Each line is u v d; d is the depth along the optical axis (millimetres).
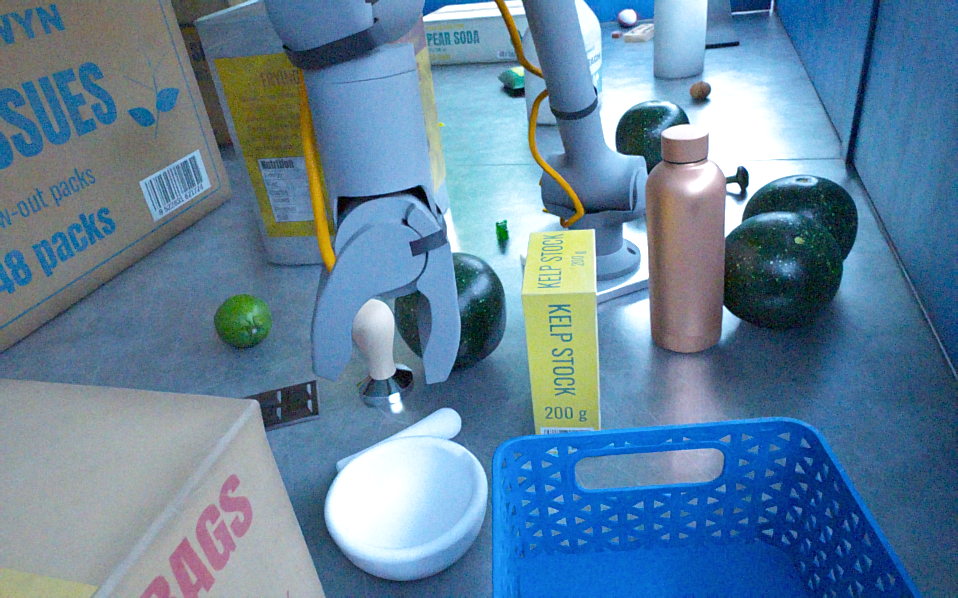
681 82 1538
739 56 1675
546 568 479
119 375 774
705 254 619
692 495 457
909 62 772
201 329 841
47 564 287
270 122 857
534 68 688
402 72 377
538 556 488
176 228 1113
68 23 905
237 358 774
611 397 637
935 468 520
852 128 1006
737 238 657
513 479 451
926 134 705
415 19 394
